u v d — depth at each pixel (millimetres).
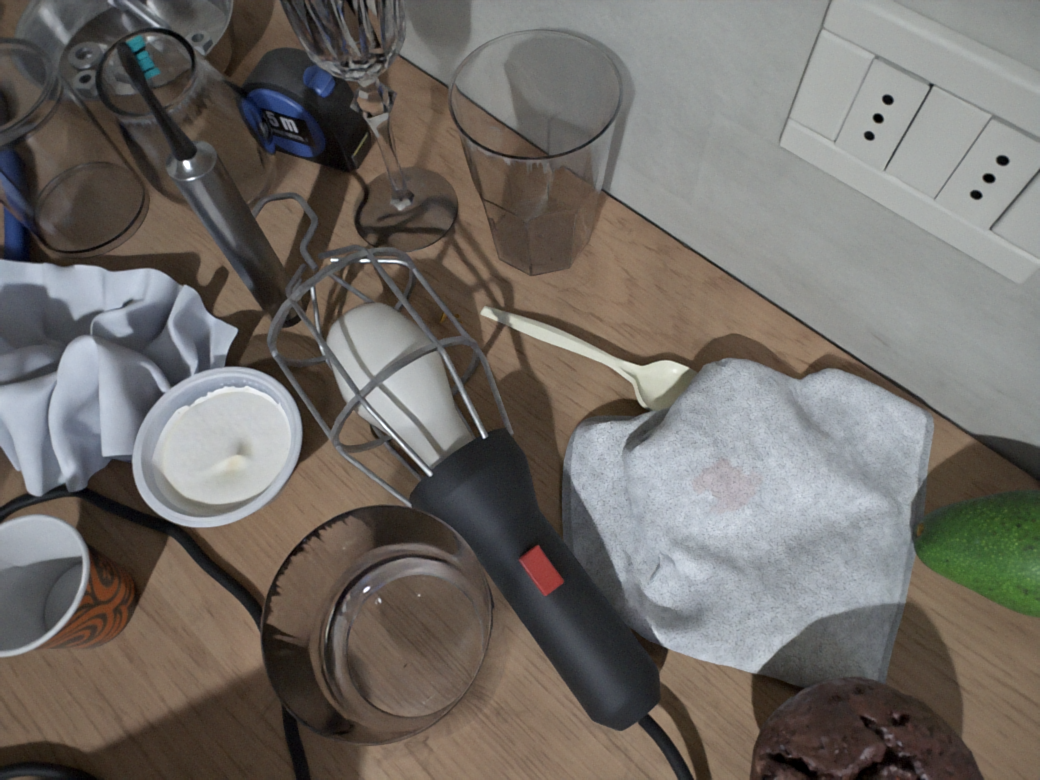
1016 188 276
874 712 289
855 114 302
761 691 350
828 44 289
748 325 430
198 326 446
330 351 346
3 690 370
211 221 355
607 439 386
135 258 475
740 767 337
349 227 476
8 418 375
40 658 375
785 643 338
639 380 415
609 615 334
